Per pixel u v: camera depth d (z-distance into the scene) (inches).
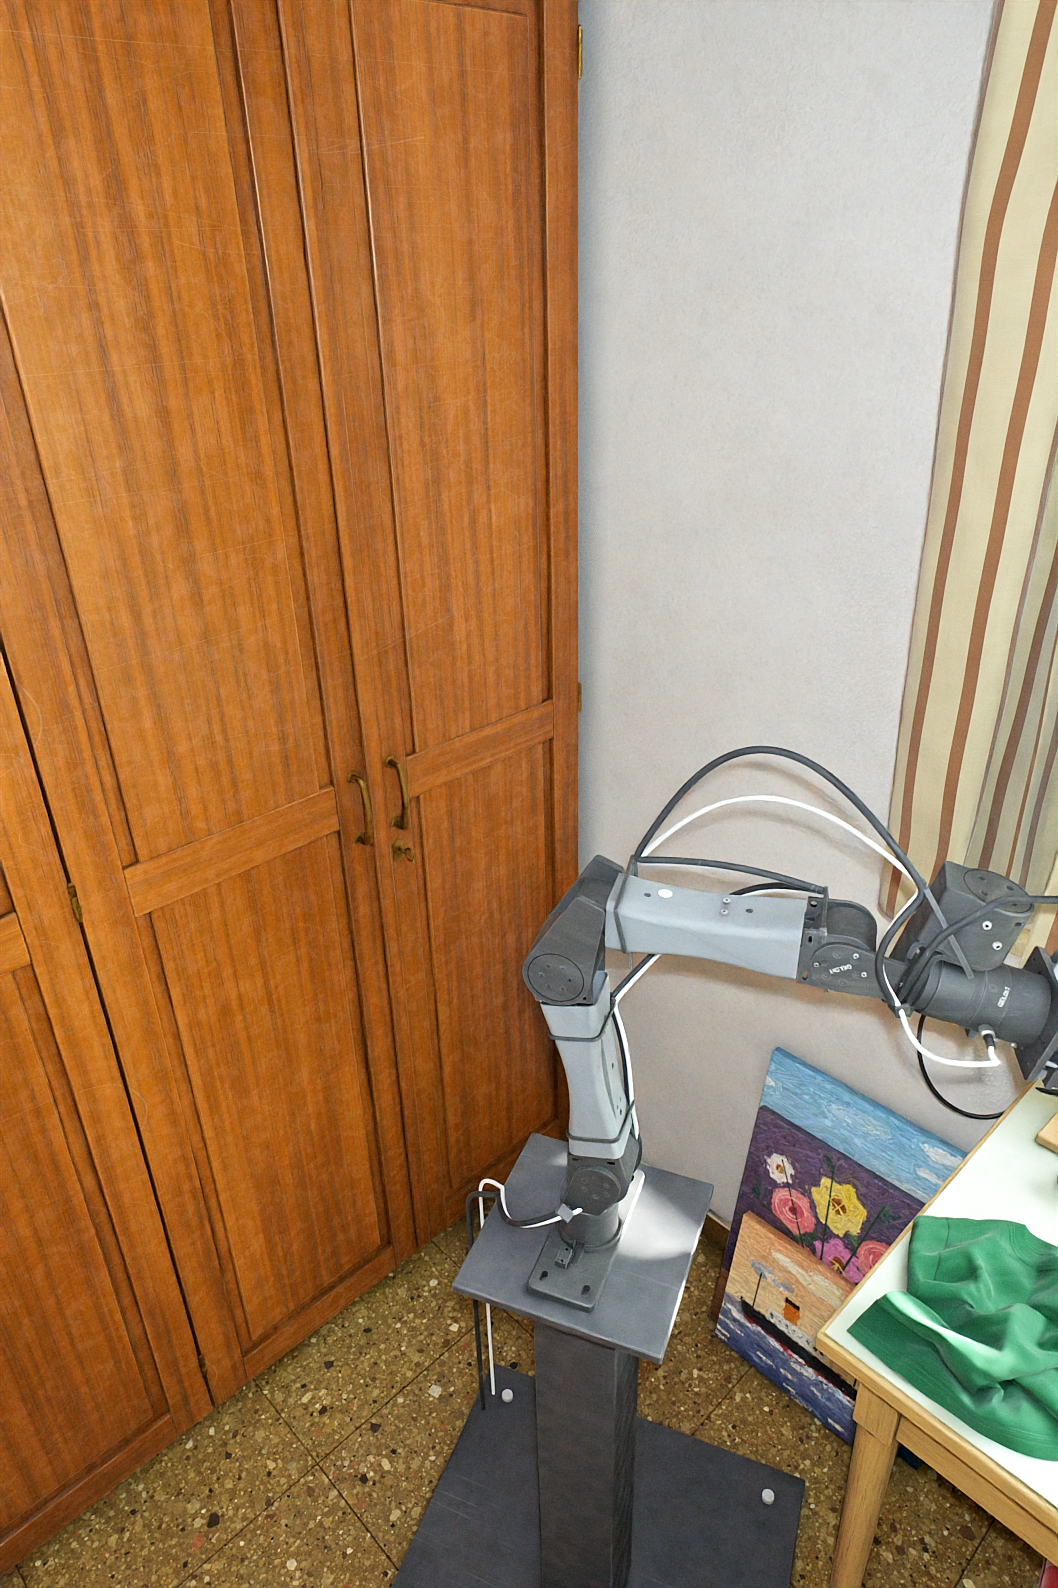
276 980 58.49
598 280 57.40
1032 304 35.43
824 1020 64.54
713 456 55.97
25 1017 48.54
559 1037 39.04
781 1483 64.74
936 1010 33.81
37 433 40.63
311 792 55.78
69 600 43.79
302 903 57.93
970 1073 58.02
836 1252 66.10
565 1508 52.98
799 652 56.37
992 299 36.18
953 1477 41.40
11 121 36.83
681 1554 61.43
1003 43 33.31
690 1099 77.03
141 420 43.18
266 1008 58.66
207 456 45.64
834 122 45.64
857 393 49.04
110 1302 57.90
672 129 51.19
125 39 38.43
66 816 46.48
